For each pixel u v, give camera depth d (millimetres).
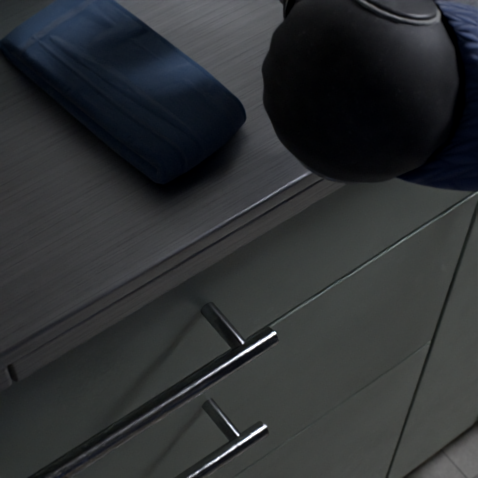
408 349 954
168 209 563
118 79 584
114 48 597
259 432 737
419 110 389
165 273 556
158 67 590
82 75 585
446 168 420
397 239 765
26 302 530
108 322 554
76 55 594
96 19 610
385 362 939
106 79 584
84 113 585
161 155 555
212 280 634
